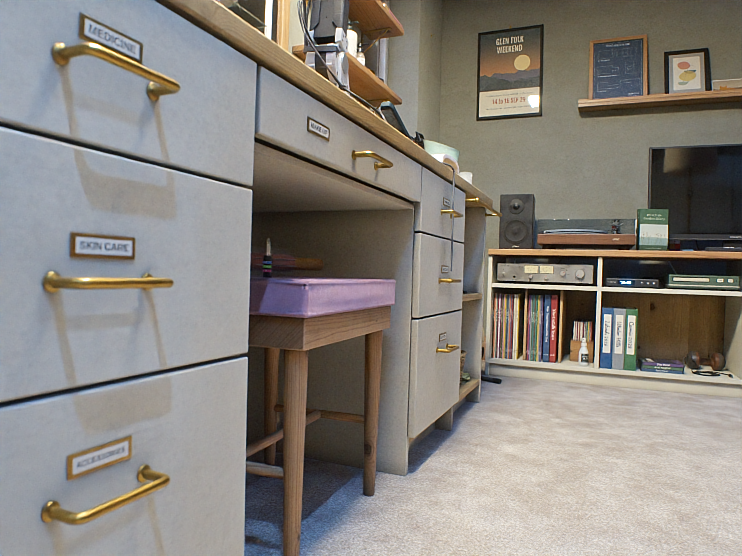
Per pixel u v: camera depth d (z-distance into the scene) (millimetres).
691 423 1765
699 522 1028
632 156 2738
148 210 496
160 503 519
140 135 483
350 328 942
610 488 1199
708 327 2533
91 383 445
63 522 398
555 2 2887
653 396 2176
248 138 632
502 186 3003
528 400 2061
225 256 601
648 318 2639
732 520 1035
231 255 611
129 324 479
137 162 482
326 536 950
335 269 1322
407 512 1058
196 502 567
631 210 2740
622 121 2756
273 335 797
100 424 453
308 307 774
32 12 384
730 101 2546
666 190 2427
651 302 2634
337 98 828
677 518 1046
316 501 1097
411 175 1167
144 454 499
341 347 1315
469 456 1401
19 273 384
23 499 390
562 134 2875
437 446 1478
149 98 491
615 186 2770
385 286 1089
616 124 2768
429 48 2932
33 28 385
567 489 1191
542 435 1604
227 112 595
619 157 2762
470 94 3076
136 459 490
